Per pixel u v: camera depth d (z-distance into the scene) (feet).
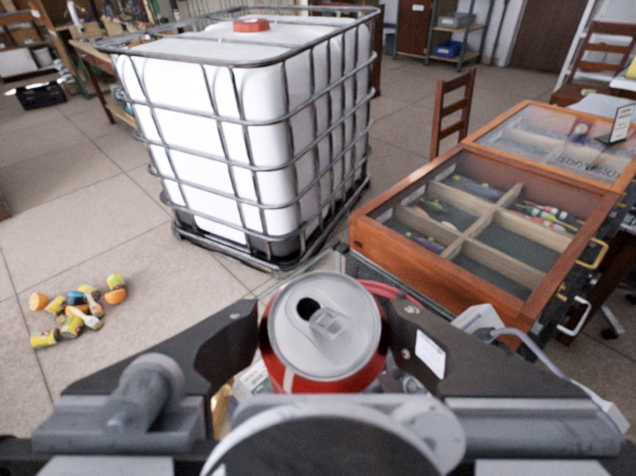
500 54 15.995
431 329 0.452
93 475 0.259
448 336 0.432
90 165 10.559
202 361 0.416
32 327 6.042
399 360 0.509
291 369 0.482
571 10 13.736
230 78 4.243
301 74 4.875
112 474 0.260
